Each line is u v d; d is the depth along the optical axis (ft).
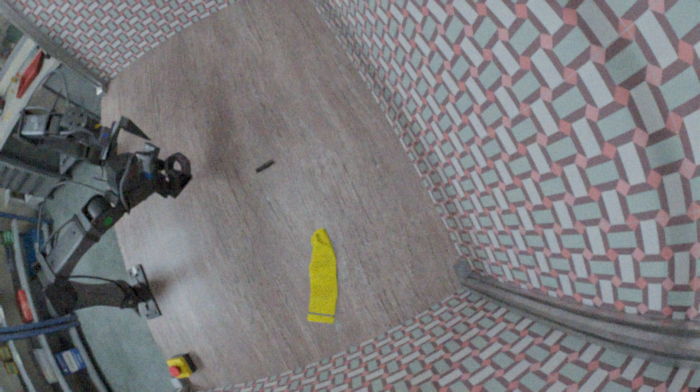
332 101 2.537
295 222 2.256
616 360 0.363
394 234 2.228
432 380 1.080
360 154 2.405
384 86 2.178
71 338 3.333
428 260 2.166
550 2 0.513
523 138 0.937
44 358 1.862
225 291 2.092
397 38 1.563
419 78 1.570
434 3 1.052
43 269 0.769
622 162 0.477
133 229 2.211
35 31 1.132
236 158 2.400
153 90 2.618
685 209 0.224
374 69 2.198
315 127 2.471
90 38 1.946
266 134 2.457
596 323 0.571
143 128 2.495
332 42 2.722
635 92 0.359
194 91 2.593
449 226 2.157
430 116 1.673
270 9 2.876
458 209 1.855
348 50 2.582
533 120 0.839
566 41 0.535
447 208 2.049
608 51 0.401
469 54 1.030
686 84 0.166
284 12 2.855
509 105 0.940
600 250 0.633
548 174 0.857
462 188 1.668
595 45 0.437
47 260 0.828
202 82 2.619
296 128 2.469
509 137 1.025
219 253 2.180
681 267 0.212
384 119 2.490
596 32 0.412
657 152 0.327
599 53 0.436
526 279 1.229
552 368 0.629
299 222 2.257
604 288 0.611
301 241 2.216
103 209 1.198
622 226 0.511
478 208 1.555
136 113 2.547
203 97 2.570
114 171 1.228
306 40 2.732
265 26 2.800
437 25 1.129
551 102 0.713
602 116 0.513
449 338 1.428
